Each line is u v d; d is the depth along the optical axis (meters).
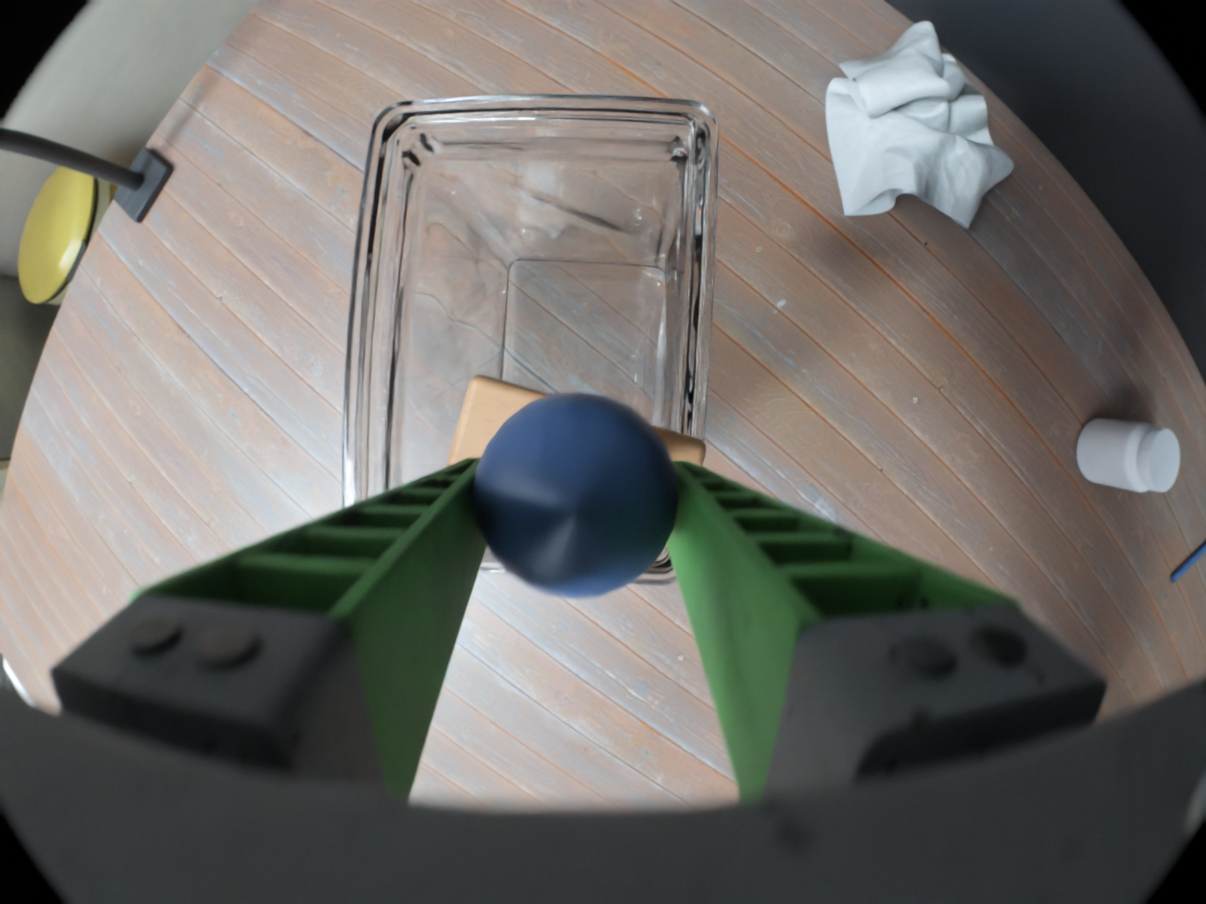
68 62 0.493
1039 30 0.259
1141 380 0.388
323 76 0.389
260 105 0.393
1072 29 0.227
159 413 0.426
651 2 0.374
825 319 0.398
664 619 0.427
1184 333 0.370
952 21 0.327
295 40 0.385
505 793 0.450
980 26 0.308
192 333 0.417
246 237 0.407
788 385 0.405
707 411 0.409
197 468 0.430
